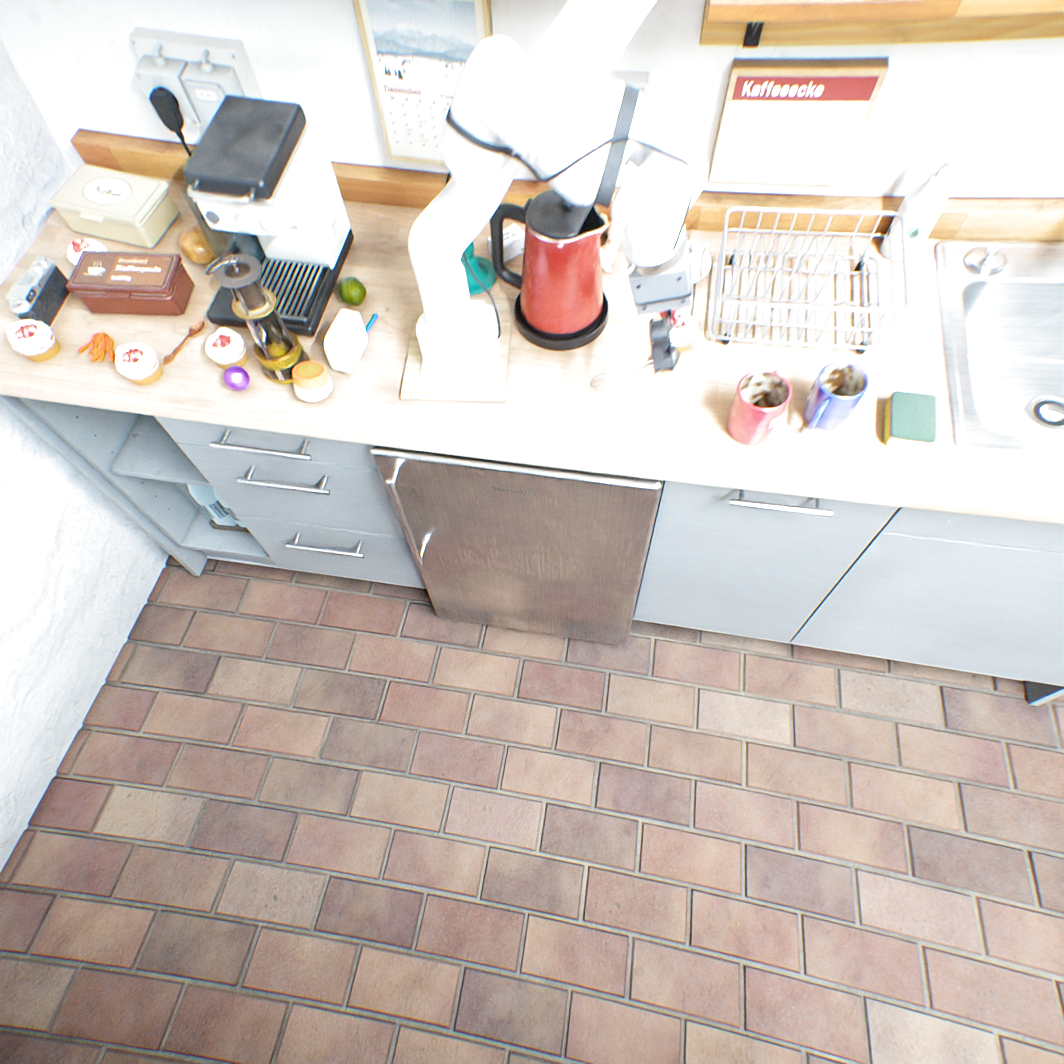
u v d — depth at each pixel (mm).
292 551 1865
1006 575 1361
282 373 1281
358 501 1559
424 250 1058
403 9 1228
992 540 1272
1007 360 1463
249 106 1214
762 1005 1581
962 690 1886
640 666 1948
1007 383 1435
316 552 1843
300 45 1343
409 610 2063
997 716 1853
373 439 1261
